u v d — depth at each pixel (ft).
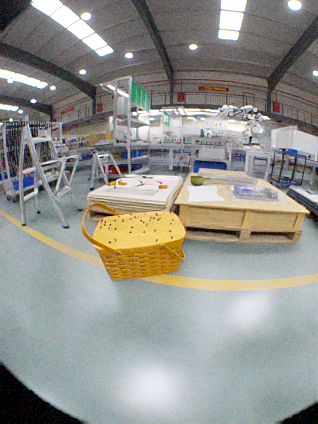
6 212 3.558
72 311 1.364
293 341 0.949
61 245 2.723
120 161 7.949
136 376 0.742
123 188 4.560
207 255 2.943
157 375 0.795
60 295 1.542
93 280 2.049
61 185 7.823
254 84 29.268
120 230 2.256
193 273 2.465
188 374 0.826
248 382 0.611
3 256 1.640
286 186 9.302
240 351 1.054
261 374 0.666
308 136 12.787
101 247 1.707
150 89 34.063
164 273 2.443
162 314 1.656
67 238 3.026
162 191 4.356
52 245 2.637
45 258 2.188
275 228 3.148
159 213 2.924
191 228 3.976
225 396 0.494
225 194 3.823
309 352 0.670
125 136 28.950
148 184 5.040
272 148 29.517
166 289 2.104
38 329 0.813
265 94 29.726
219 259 2.816
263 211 3.056
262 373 0.675
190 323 1.531
